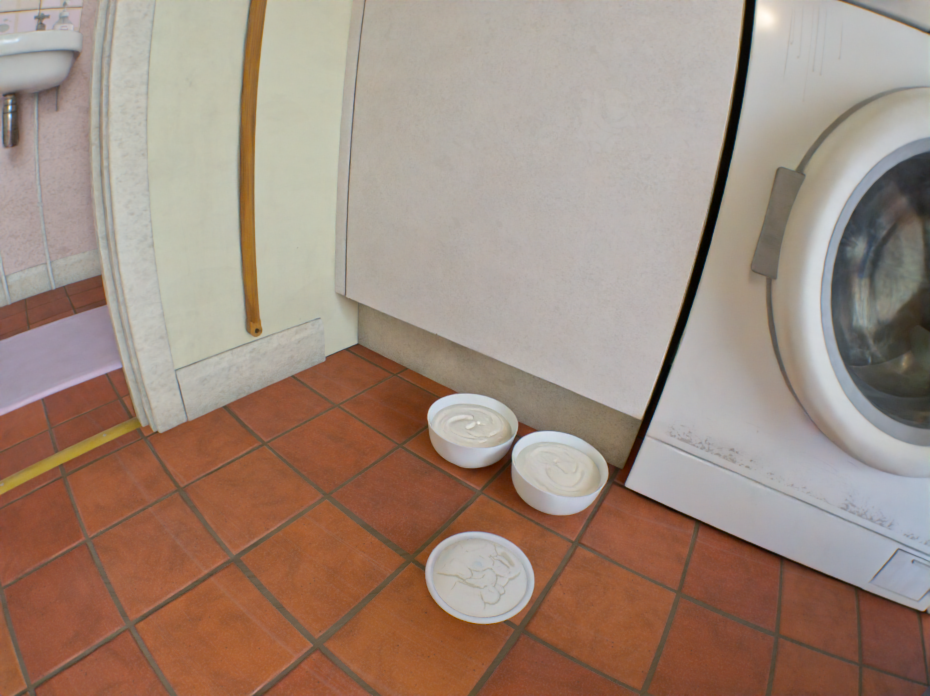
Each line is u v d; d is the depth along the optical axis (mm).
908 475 332
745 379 470
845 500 422
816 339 371
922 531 352
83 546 374
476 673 365
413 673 357
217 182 552
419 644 387
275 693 307
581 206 517
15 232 852
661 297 498
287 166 646
